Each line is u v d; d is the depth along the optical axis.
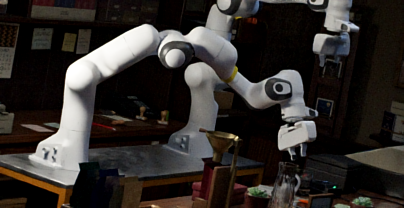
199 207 3.796
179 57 4.015
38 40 5.344
